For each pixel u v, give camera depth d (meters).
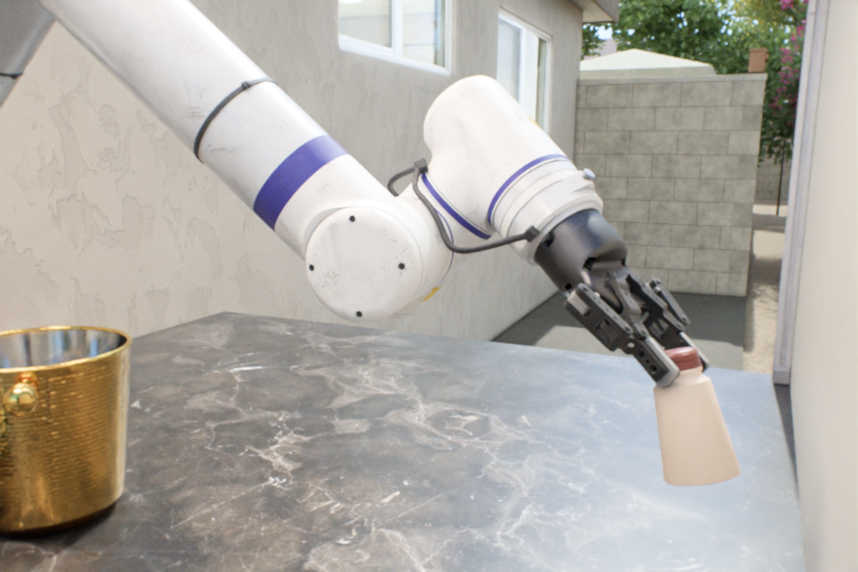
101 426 0.830
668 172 6.654
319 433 1.123
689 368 0.637
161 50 0.660
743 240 6.513
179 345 1.610
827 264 0.818
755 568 0.776
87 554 0.792
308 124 0.674
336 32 2.899
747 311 6.151
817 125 1.268
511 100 0.776
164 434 1.117
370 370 1.440
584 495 0.931
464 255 0.793
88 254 1.886
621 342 0.637
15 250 1.700
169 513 0.879
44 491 0.804
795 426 1.120
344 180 0.654
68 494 0.817
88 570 0.762
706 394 0.633
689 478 0.625
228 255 2.396
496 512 0.886
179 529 0.843
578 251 0.683
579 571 0.765
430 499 0.917
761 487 0.960
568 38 6.393
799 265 1.361
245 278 2.487
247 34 2.400
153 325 2.114
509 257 5.294
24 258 1.722
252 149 0.652
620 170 6.807
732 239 6.545
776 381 1.380
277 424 1.158
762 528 0.857
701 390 0.632
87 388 0.806
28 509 0.804
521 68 5.310
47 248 1.776
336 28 2.897
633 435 1.126
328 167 0.654
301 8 2.668
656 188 6.715
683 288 6.767
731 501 0.921
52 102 1.759
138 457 1.035
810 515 0.763
